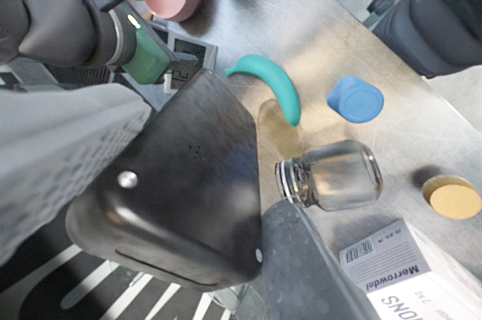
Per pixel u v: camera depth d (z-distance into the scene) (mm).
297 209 68
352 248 377
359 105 214
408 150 290
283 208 73
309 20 286
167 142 56
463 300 227
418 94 263
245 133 115
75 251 398
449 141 265
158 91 457
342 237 389
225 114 105
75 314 338
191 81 95
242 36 334
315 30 287
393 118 285
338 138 327
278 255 61
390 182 316
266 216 78
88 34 142
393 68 265
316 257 51
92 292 372
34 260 351
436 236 314
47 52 121
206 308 479
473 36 347
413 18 397
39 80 594
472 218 284
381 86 278
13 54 107
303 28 293
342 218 375
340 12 268
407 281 250
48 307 323
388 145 300
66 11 125
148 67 202
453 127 258
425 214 310
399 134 288
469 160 263
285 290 51
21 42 109
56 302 333
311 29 289
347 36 274
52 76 632
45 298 328
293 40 304
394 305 271
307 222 64
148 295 425
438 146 273
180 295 464
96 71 519
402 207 322
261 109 366
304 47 301
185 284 56
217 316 482
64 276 362
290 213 68
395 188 316
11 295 306
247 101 372
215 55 363
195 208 51
